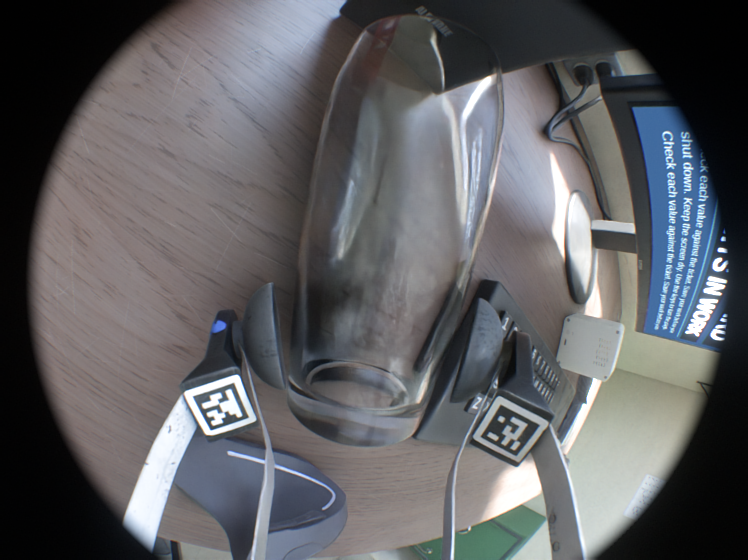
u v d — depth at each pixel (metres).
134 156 0.082
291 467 0.135
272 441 0.140
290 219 0.131
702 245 0.139
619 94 0.115
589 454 1.107
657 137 0.114
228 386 0.069
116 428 0.085
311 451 0.155
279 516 0.098
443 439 0.194
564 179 0.292
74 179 0.062
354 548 0.196
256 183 0.119
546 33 0.070
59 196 0.058
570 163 0.305
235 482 0.108
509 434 0.068
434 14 0.092
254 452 0.124
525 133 0.231
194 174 0.102
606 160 0.381
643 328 0.363
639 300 0.317
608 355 0.270
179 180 0.099
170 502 0.101
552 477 0.050
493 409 0.071
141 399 0.097
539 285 0.272
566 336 0.330
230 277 0.120
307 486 0.130
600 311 0.487
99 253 0.080
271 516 0.096
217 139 0.104
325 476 0.147
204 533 0.113
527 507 1.161
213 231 0.112
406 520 0.227
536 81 0.246
